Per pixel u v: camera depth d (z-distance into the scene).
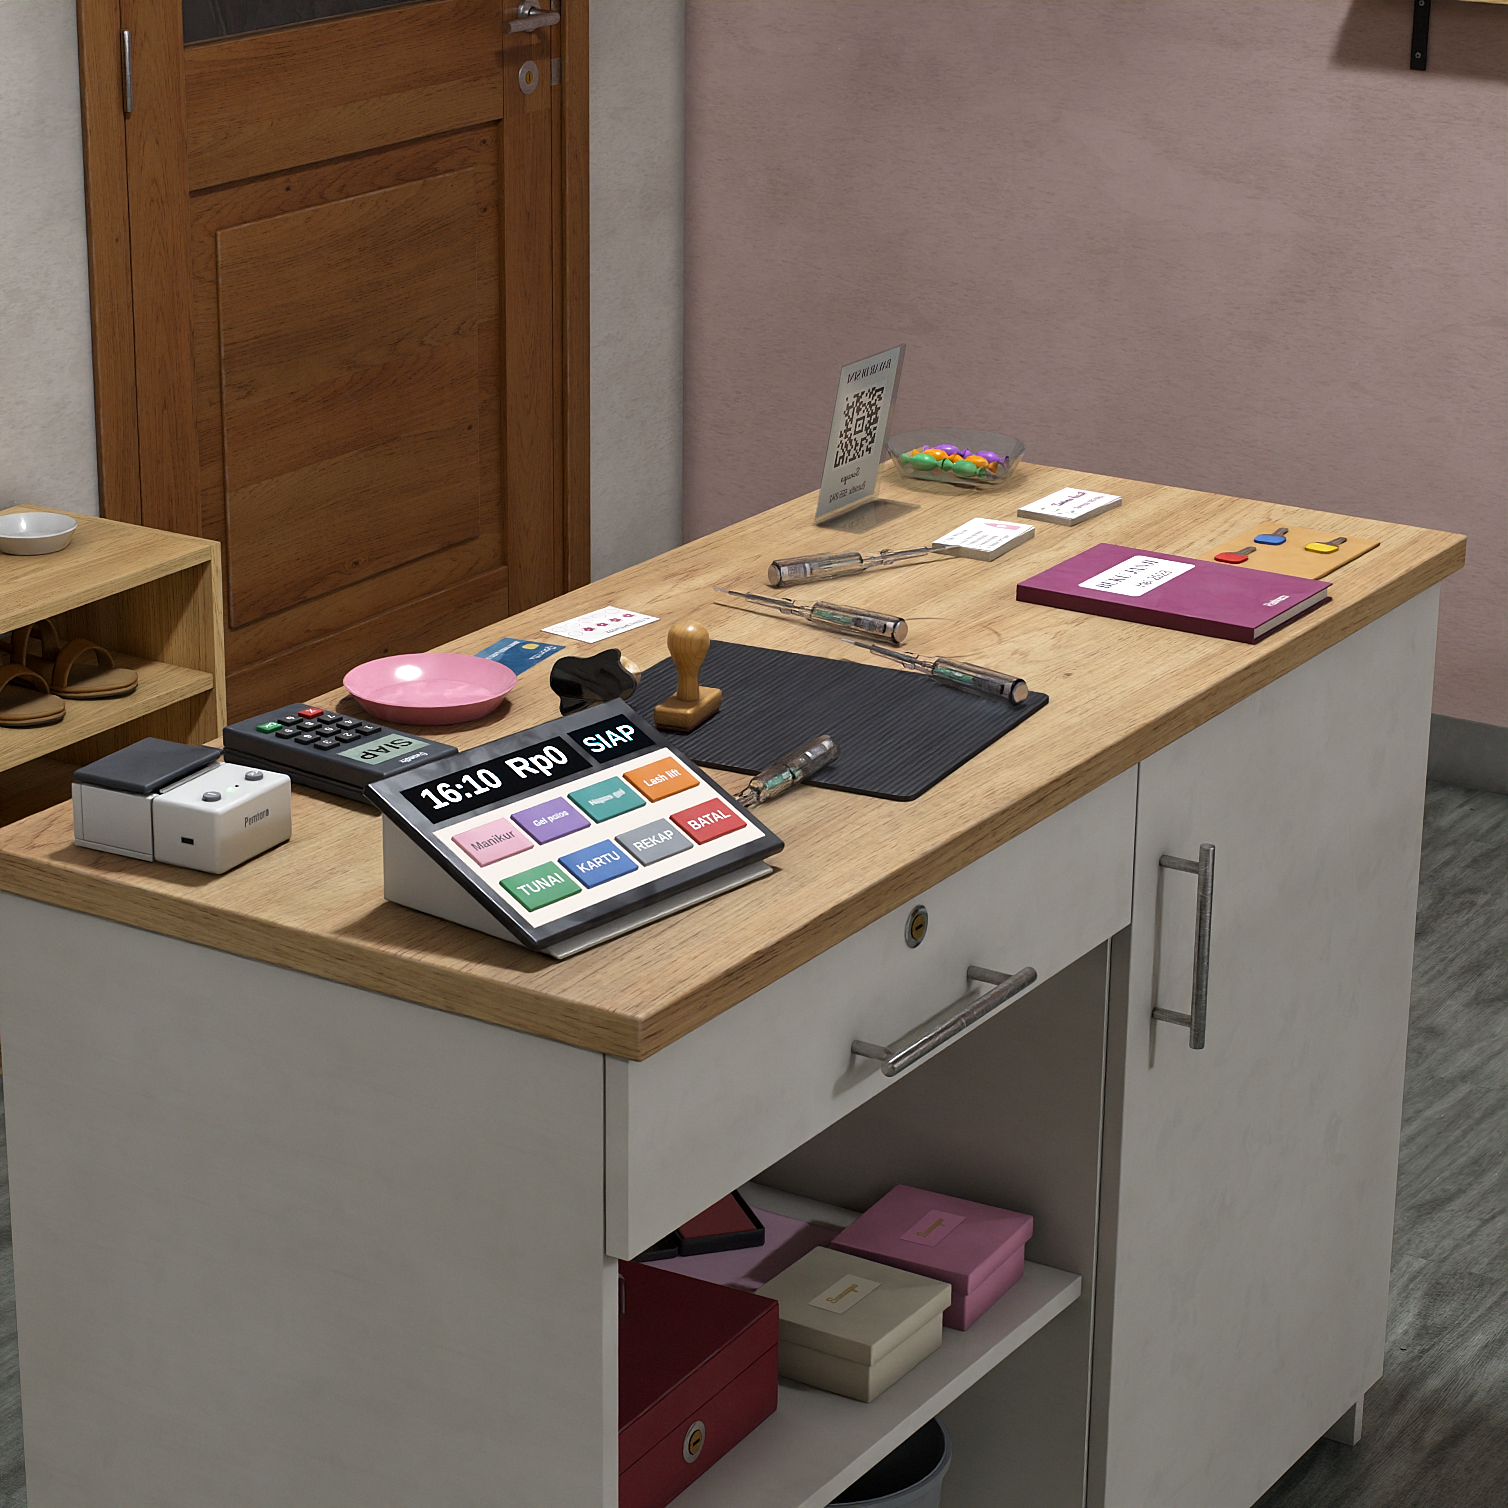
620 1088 2.350
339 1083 2.474
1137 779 2.902
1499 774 5.389
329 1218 2.512
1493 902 4.998
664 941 2.429
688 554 3.264
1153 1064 3.023
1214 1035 3.118
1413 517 5.352
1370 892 3.357
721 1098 2.446
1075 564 3.198
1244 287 5.395
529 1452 2.473
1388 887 3.393
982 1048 3.042
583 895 2.431
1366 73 5.209
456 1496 2.519
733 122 5.777
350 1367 2.540
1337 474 5.397
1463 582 5.338
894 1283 2.920
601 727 2.583
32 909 2.584
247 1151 2.536
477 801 2.471
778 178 5.761
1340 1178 3.426
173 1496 2.669
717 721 2.830
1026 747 2.795
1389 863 3.384
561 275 5.621
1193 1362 3.210
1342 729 3.231
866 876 2.542
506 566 5.641
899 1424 2.820
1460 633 5.362
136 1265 2.625
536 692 2.904
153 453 4.914
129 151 4.768
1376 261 5.276
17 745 4.335
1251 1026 3.181
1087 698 2.905
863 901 2.524
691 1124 2.420
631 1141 2.361
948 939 2.678
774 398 5.874
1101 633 3.062
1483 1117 4.358
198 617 4.580
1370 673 3.261
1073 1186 3.031
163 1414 2.651
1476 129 5.146
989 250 5.600
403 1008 2.426
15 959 2.606
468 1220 2.446
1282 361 5.395
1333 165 5.272
